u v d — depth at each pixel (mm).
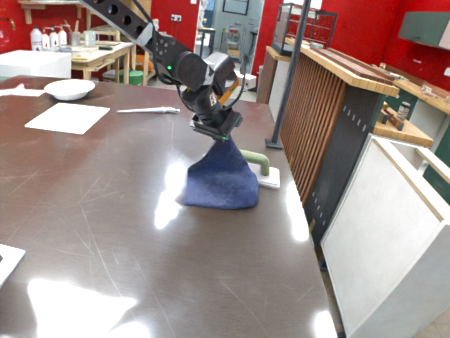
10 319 357
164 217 621
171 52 456
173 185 729
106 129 949
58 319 375
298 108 2355
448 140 2176
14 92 1130
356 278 1135
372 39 4126
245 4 8295
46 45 2044
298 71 2505
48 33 2183
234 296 472
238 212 674
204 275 502
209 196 698
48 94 1181
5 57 1610
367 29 4052
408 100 2821
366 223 1147
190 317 424
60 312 386
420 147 1210
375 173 1138
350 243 1253
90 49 2353
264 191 766
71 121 964
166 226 598
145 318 409
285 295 485
